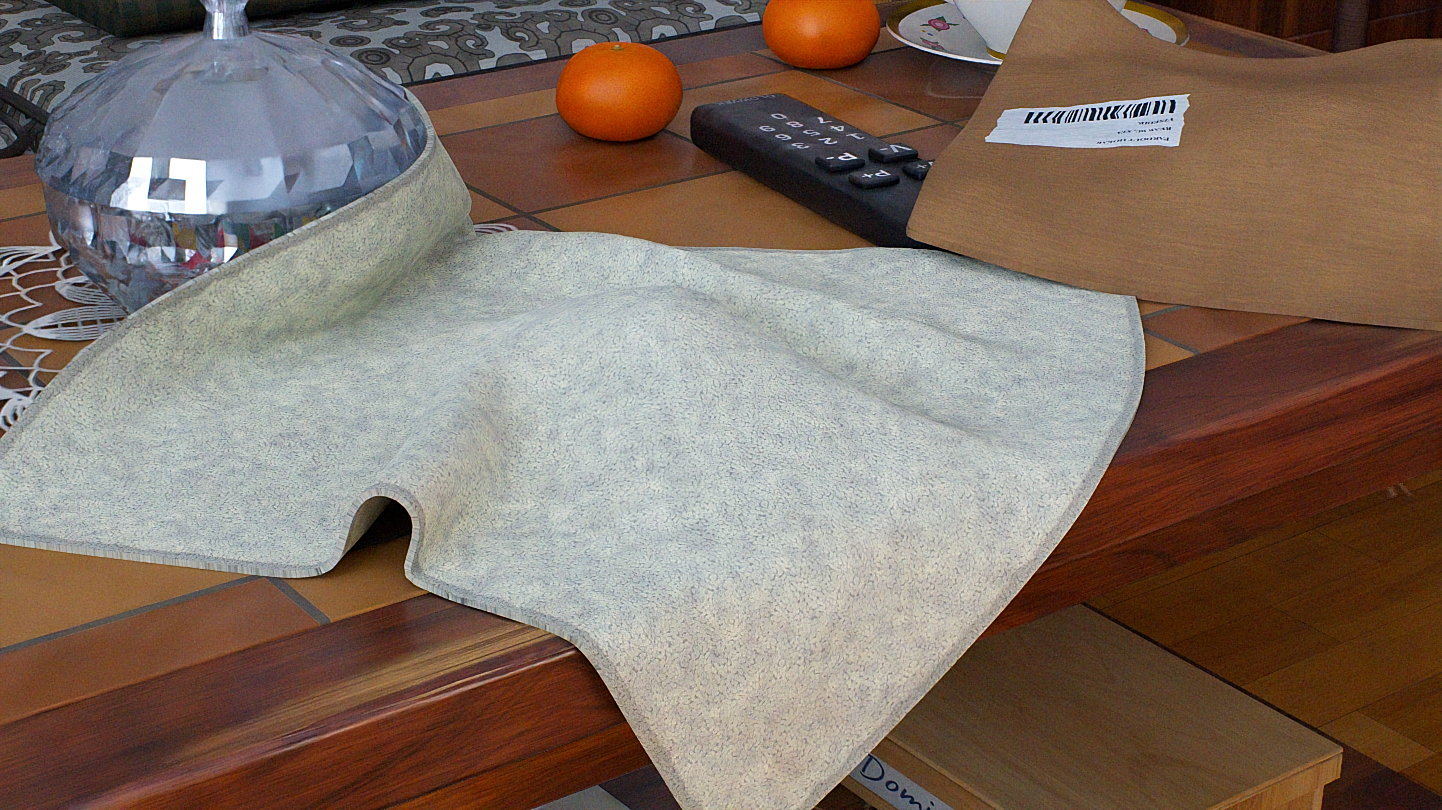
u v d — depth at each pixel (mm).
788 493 667
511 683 604
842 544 660
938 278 844
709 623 633
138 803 549
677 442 678
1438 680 1613
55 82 1436
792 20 1094
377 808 592
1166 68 1024
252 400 742
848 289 837
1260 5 2441
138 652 604
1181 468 737
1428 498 1874
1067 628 1174
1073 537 717
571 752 694
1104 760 1063
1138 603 1711
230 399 742
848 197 893
